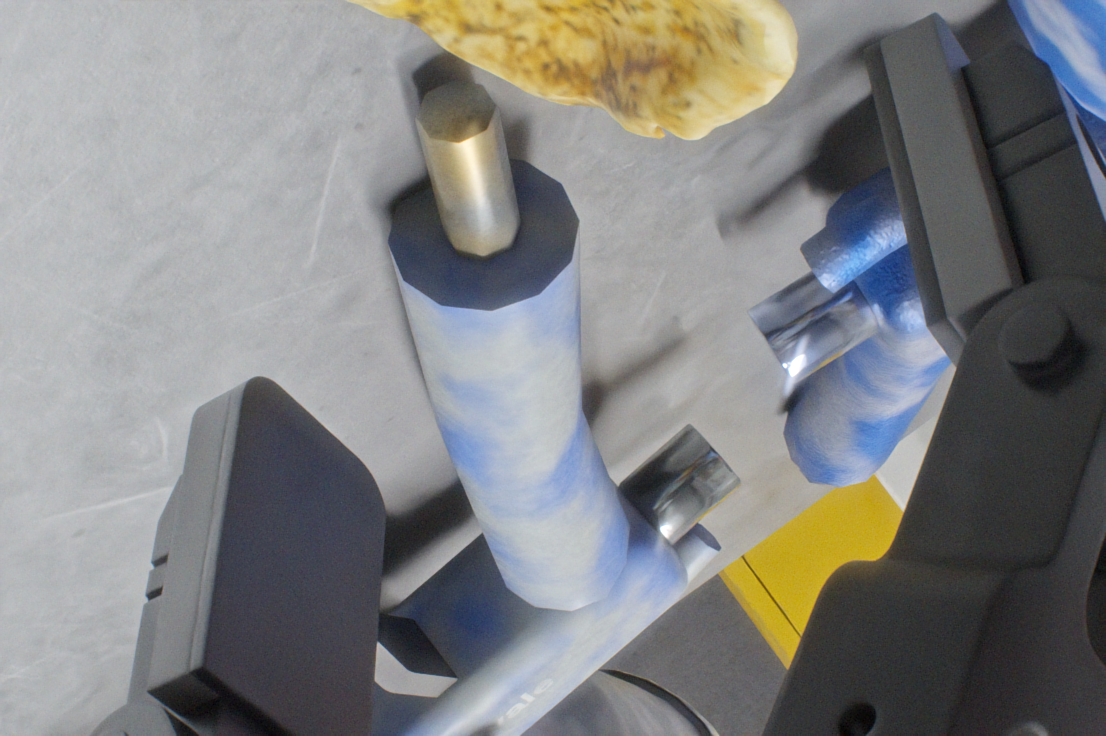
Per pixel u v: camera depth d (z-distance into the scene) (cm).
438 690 39.2
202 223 26.9
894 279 35.8
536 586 38.3
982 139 14.4
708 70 21.9
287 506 17.7
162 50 23.1
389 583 43.7
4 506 30.1
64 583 33.7
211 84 24.3
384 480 38.5
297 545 17.5
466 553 40.4
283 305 30.2
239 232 27.7
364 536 18.6
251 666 16.1
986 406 12.0
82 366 28.1
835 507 176.7
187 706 15.9
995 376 12.1
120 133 24.0
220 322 29.5
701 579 60.2
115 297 27.1
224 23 23.4
